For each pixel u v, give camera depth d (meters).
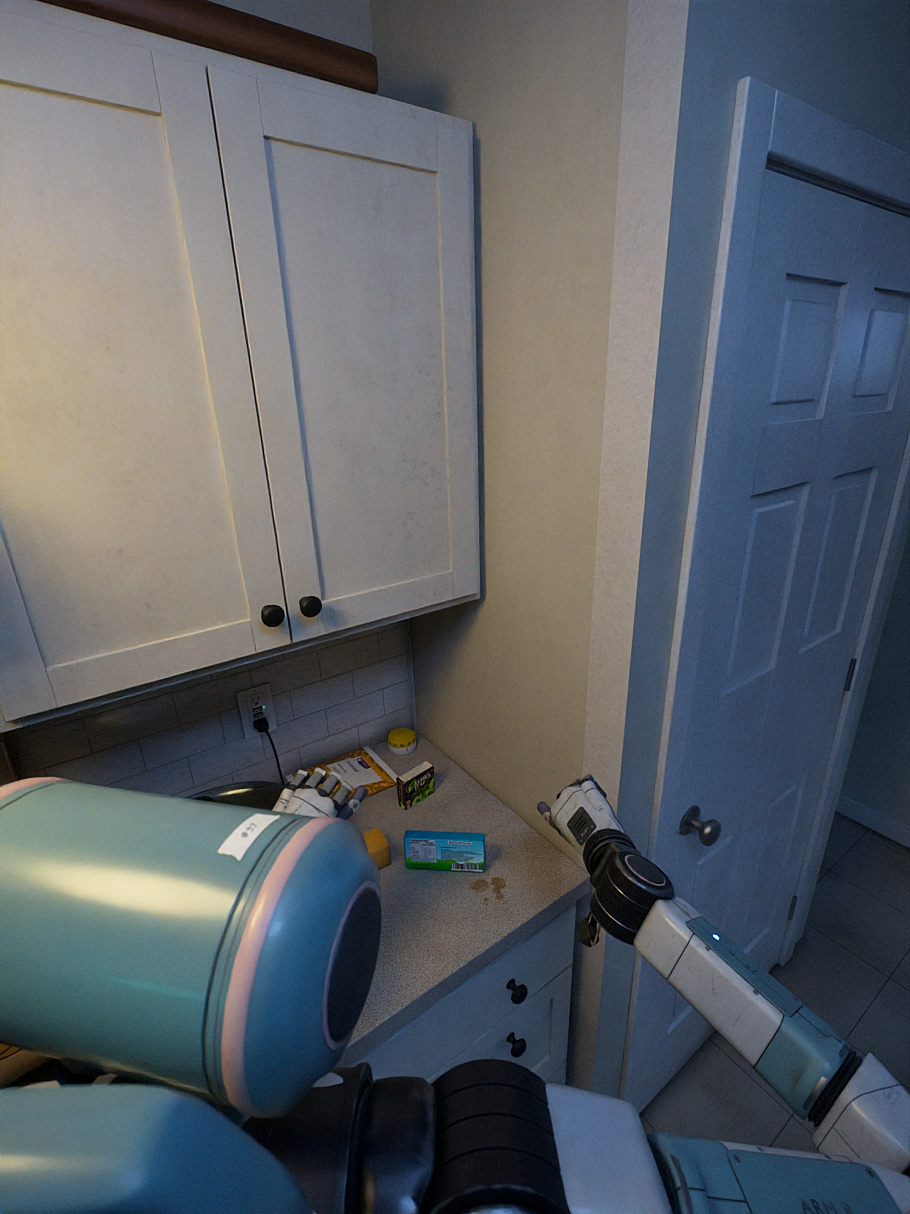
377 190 0.790
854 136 0.795
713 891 1.340
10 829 0.301
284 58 0.686
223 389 0.740
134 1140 0.156
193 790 1.203
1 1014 0.265
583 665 0.948
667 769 0.995
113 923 0.260
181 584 0.784
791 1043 0.480
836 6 0.721
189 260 0.680
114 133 0.616
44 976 0.259
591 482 0.842
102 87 0.595
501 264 0.887
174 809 0.315
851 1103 0.437
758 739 1.234
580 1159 0.331
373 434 0.887
